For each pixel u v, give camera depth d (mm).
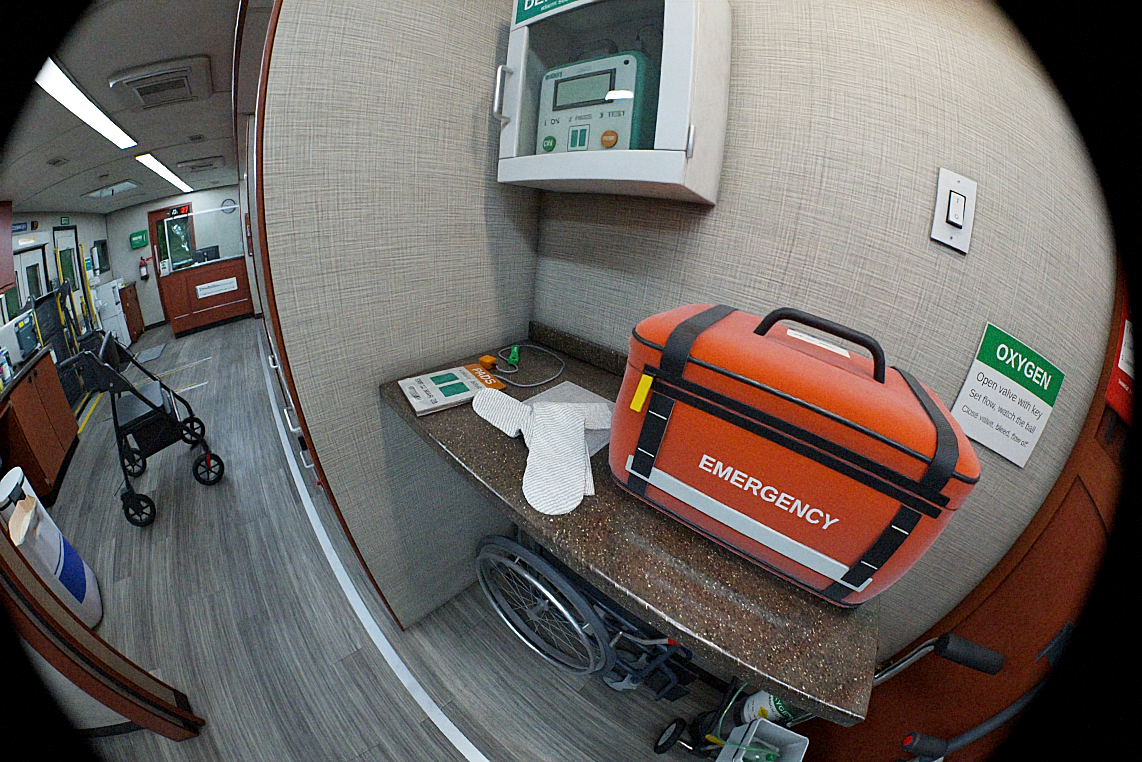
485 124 544
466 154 547
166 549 842
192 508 1102
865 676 149
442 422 511
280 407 2037
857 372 257
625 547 329
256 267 1546
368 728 589
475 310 719
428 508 829
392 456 684
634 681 693
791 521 253
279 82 267
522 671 860
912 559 165
